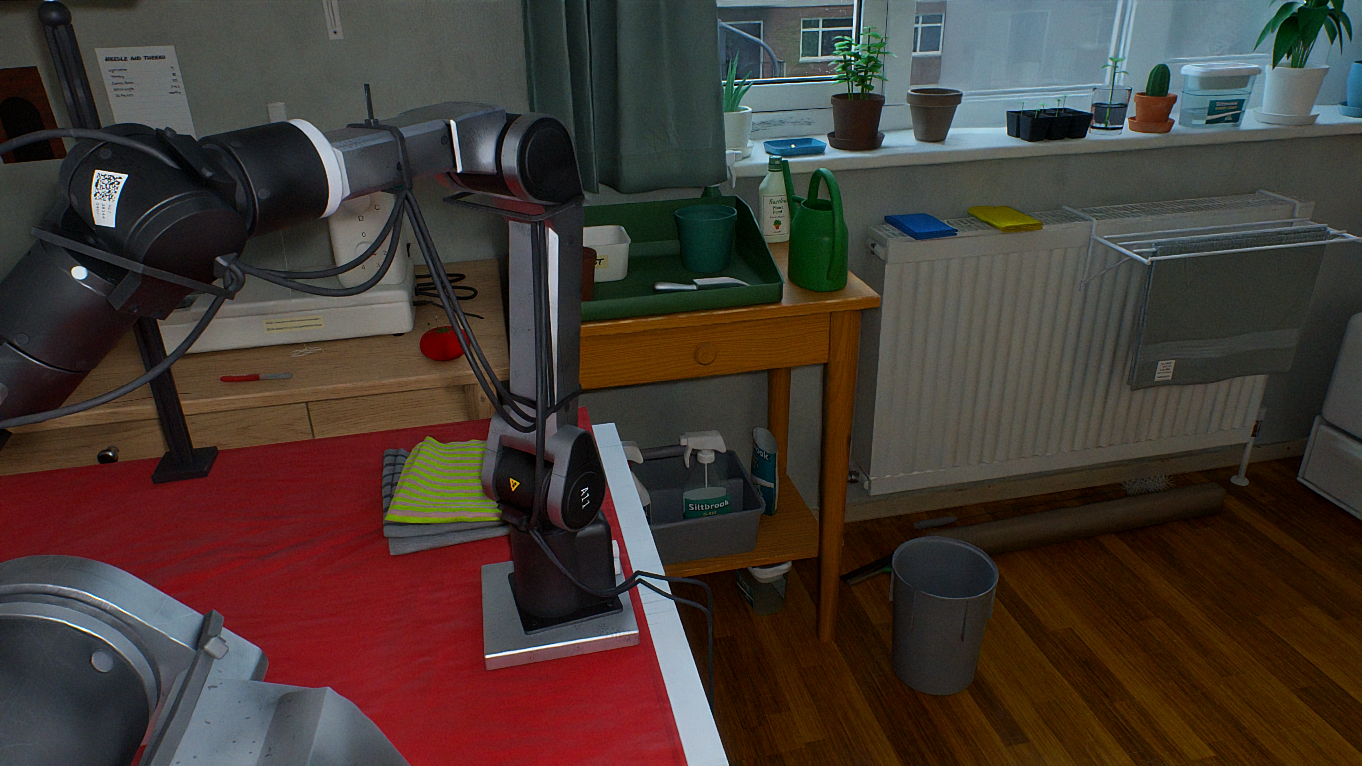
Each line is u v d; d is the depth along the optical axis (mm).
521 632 803
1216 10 2030
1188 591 1974
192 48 1534
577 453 751
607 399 1972
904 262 1840
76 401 1235
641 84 1563
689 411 2028
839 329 1554
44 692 213
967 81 1981
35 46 1485
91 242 482
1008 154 1885
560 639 794
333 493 1052
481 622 842
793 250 1556
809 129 2029
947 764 1569
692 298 1454
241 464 1117
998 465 2109
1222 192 2096
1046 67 2013
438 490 1003
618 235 1667
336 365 1327
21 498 1056
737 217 1711
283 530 985
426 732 723
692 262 1629
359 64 1599
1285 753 1575
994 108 1994
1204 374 1933
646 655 797
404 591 885
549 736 717
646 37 1536
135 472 1105
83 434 1247
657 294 1533
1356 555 2077
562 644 789
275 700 249
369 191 558
